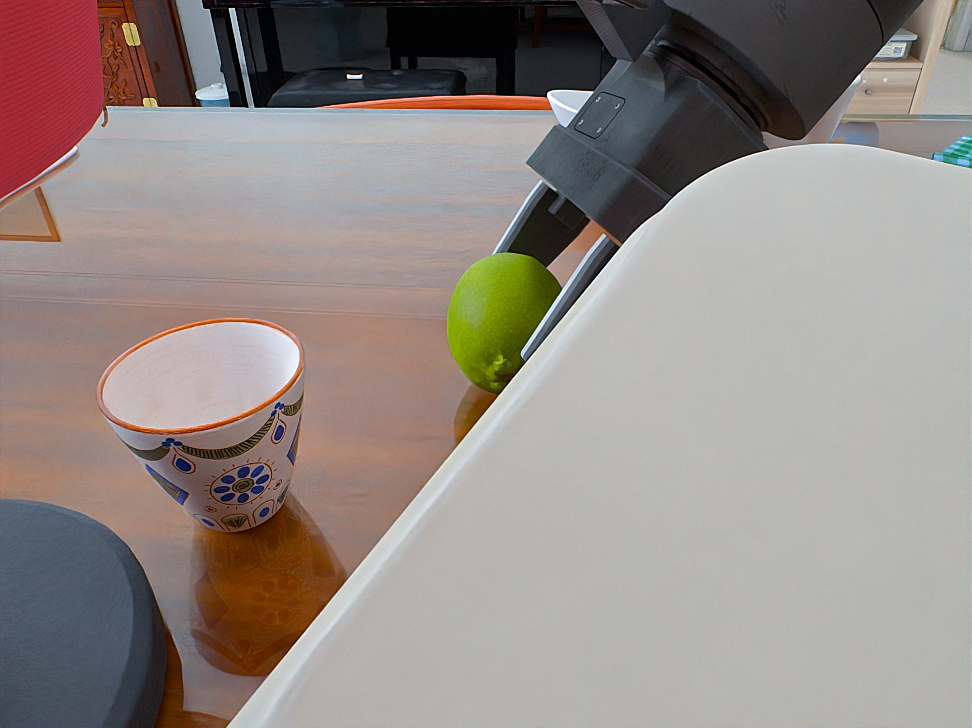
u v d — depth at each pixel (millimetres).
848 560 103
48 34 114
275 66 3029
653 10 280
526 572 115
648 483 119
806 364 123
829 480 111
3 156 108
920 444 110
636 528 114
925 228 133
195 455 240
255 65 3047
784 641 99
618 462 122
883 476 109
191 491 255
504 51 2879
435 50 2911
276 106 2173
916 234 132
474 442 171
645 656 103
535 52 2866
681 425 123
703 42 284
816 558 104
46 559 245
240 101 2889
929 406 113
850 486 109
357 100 2151
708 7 272
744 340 130
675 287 141
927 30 2650
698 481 116
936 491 106
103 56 3097
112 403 256
